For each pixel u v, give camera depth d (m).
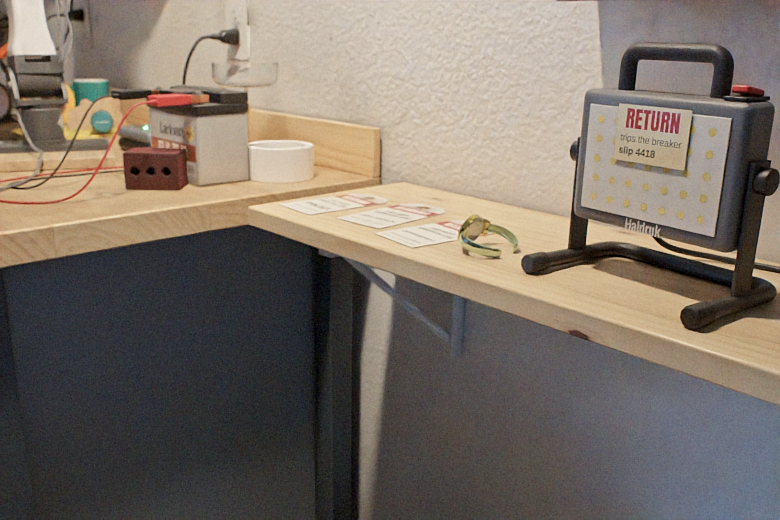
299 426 1.306
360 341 1.324
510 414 1.097
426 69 1.094
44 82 1.252
